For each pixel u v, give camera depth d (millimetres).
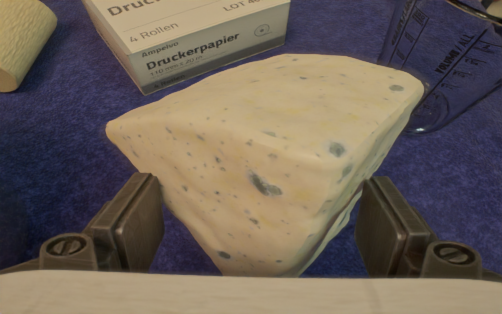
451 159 262
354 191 122
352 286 56
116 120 125
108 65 305
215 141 97
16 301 52
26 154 264
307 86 108
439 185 254
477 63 170
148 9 262
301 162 83
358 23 332
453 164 260
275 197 95
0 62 250
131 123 116
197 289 55
